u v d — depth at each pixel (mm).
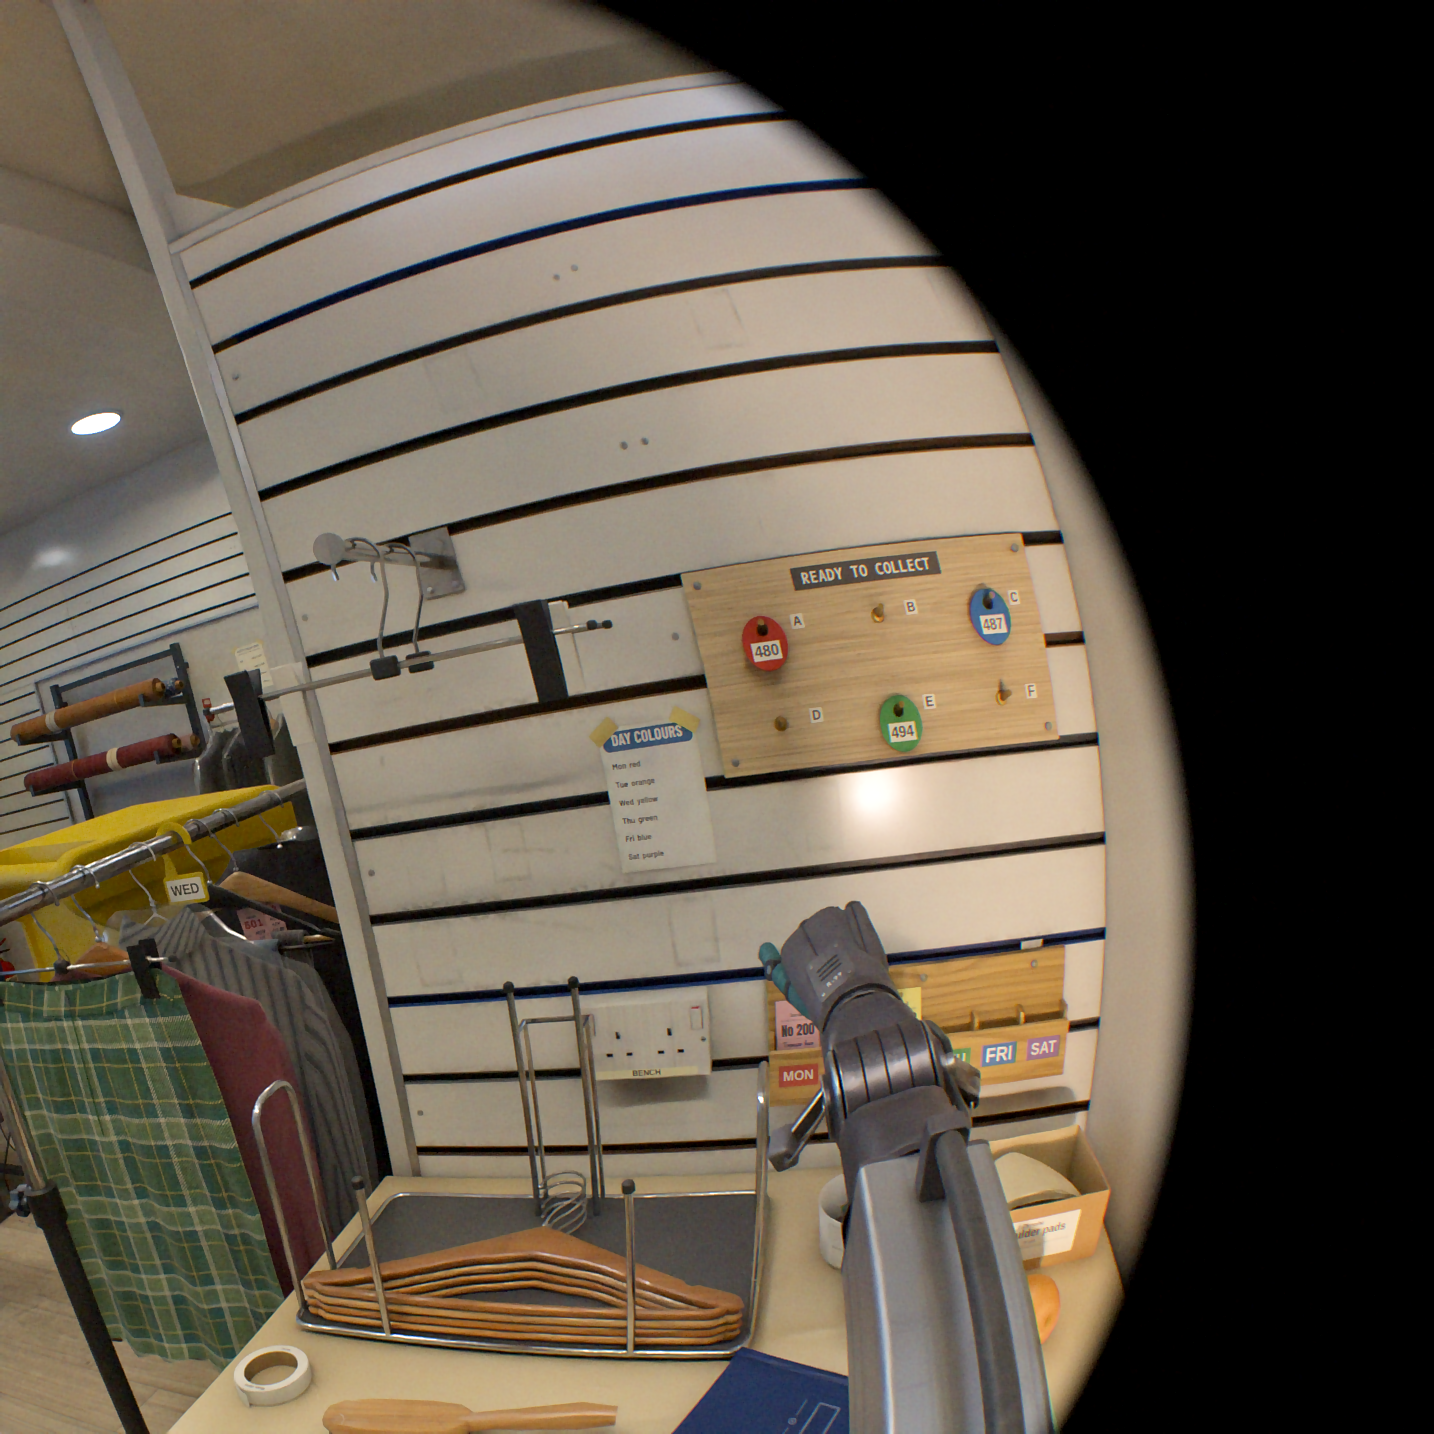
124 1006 1118
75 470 3878
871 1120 346
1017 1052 614
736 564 710
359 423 876
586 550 794
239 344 912
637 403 706
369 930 1068
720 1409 546
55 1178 1309
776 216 523
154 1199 1195
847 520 624
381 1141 1610
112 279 1770
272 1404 776
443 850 987
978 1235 210
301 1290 893
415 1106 1105
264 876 1612
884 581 612
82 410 3126
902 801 676
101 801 4870
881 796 690
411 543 891
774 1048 813
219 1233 1160
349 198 769
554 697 662
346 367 858
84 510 4335
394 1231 996
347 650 992
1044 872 586
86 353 2592
